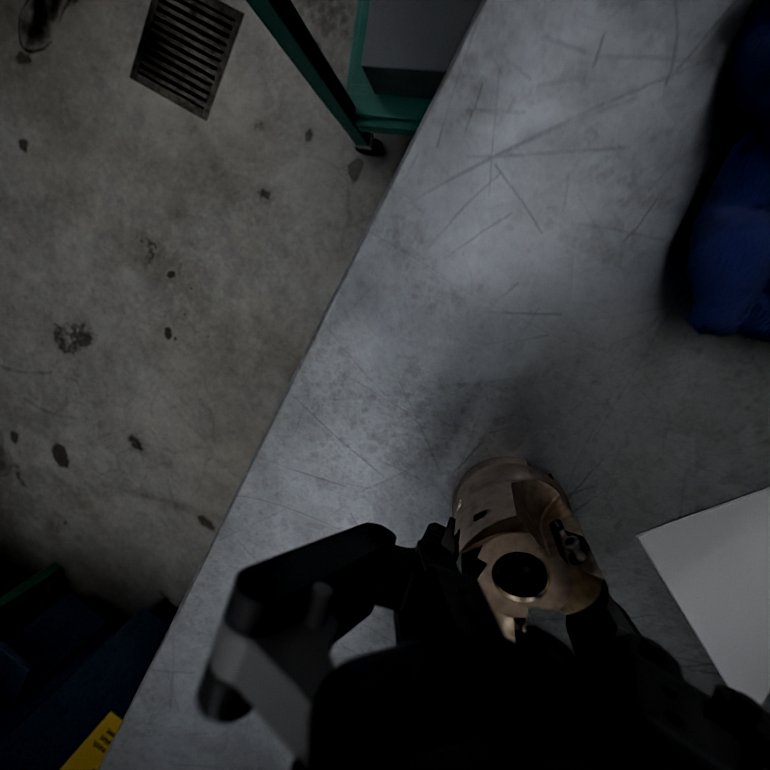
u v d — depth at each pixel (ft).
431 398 0.556
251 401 4.033
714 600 0.511
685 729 0.223
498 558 0.420
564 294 0.495
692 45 0.425
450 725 0.195
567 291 0.494
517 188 0.487
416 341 0.548
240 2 3.398
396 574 0.368
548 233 0.487
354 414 0.587
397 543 0.607
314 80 2.144
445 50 2.167
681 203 0.451
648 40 0.433
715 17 0.417
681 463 0.496
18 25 3.928
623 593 0.541
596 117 0.456
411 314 0.543
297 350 3.820
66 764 3.205
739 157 0.378
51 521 5.013
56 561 5.115
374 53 2.251
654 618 0.537
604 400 0.505
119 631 4.182
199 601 0.721
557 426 0.524
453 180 0.502
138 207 3.962
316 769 0.164
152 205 3.922
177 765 0.809
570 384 0.511
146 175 3.882
